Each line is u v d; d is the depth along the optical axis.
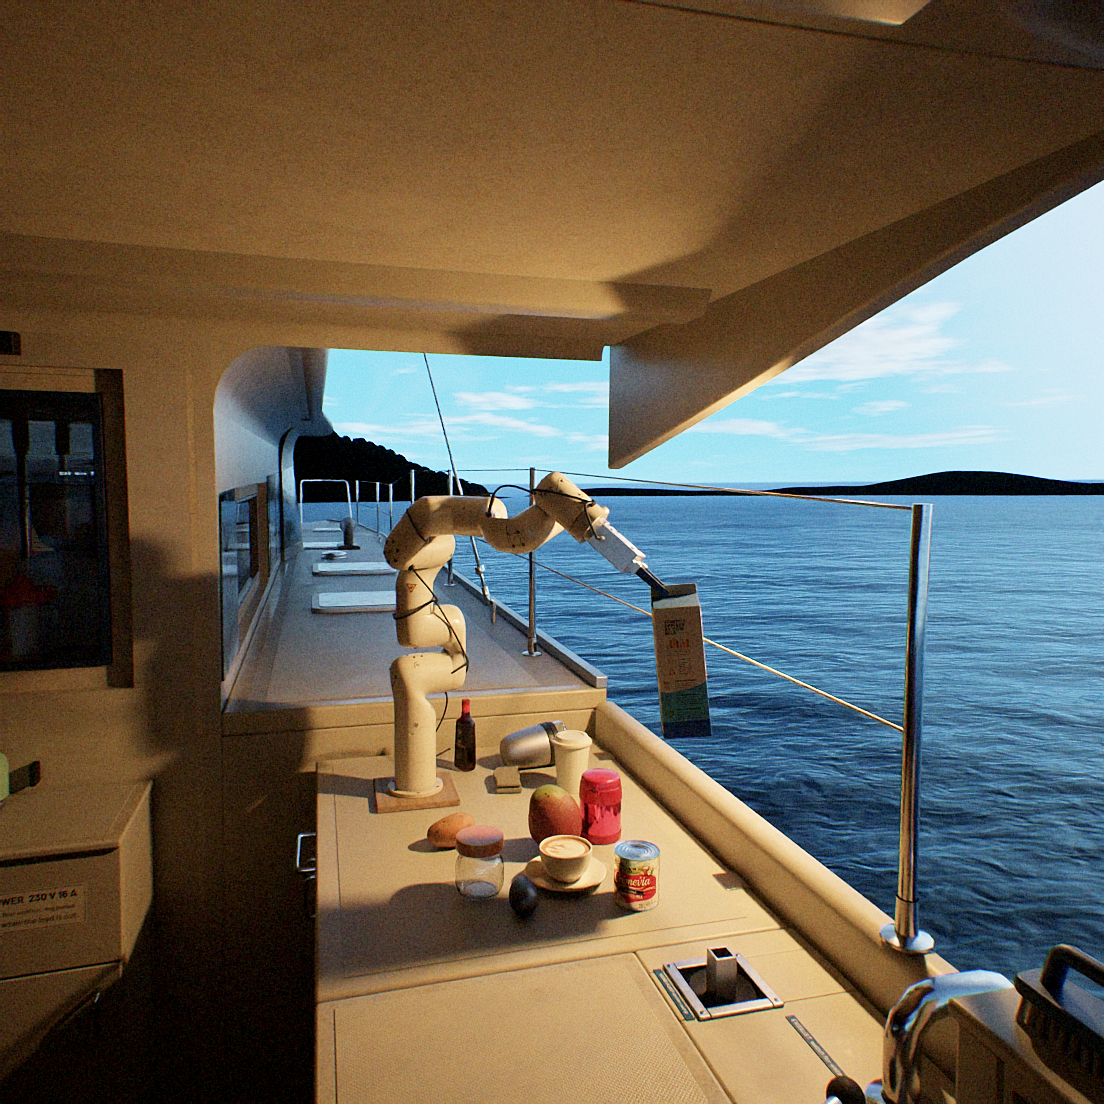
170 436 2.067
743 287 1.605
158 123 0.881
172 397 2.061
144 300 1.785
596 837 1.697
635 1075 1.059
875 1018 1.179
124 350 2.026
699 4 0.650
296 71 0.762
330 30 0.692
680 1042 1.122
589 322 1.977
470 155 0.952
